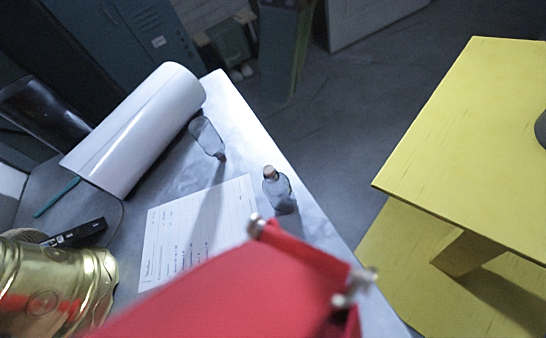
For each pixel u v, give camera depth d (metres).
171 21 1.486
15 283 0.265
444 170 0.404
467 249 0.726
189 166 0.478
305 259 0.118
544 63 0.471
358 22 1.924
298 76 0.204
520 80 0.464
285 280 0.090
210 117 0.556
